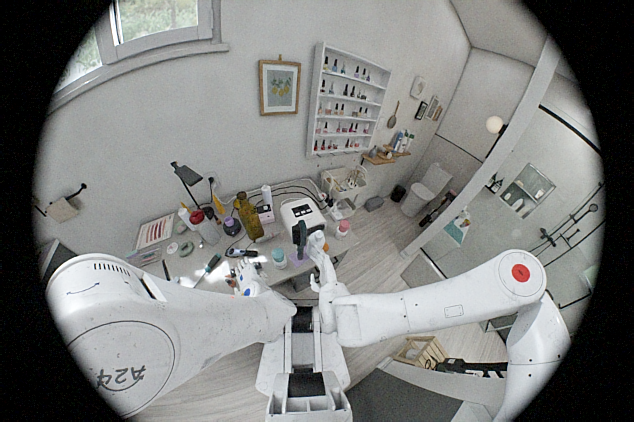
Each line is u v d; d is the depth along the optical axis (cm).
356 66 63.7
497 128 57.0
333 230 77.9
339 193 96.6
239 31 32.0
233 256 57.9
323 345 62.2
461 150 143.4
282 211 73.0
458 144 145.0
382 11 40.9
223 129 58.4
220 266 54.3
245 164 78.1
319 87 59.7
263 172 88.6
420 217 205.3
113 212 40.9
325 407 18.2
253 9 27.3
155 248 50.5
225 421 31.1
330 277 37.1
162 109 36.1
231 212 76.9
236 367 63.1
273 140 77.2
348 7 37.1
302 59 52.1
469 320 11.3
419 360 54.3
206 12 21.0
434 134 171.2
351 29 46.9
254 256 60.3
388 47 60.2
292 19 36.0
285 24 36.9
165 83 30.5
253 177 87.1
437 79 95.4
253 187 92.3
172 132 44.7
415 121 127.9
